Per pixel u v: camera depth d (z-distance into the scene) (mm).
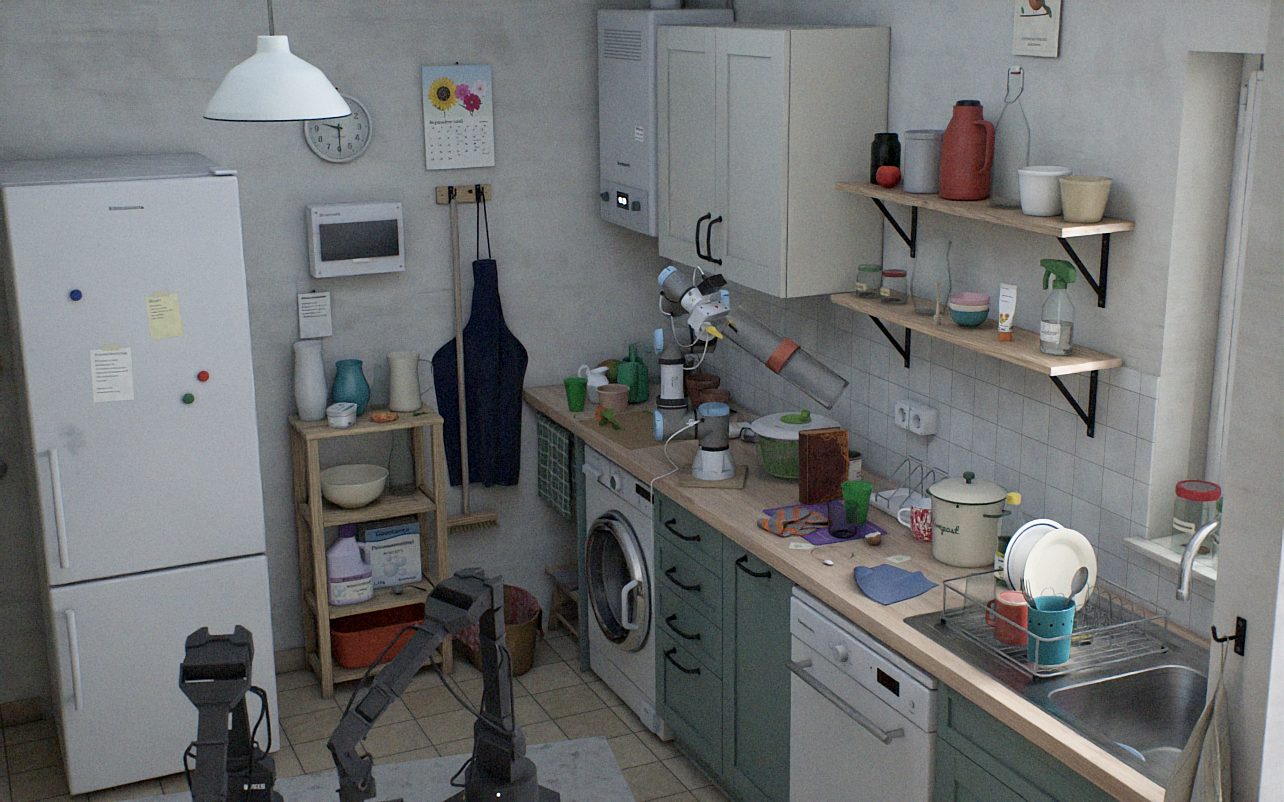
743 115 4390
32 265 4168
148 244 4277
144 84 4798
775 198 4260
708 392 5170
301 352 5073
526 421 5592
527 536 5701
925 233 4207
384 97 5111
